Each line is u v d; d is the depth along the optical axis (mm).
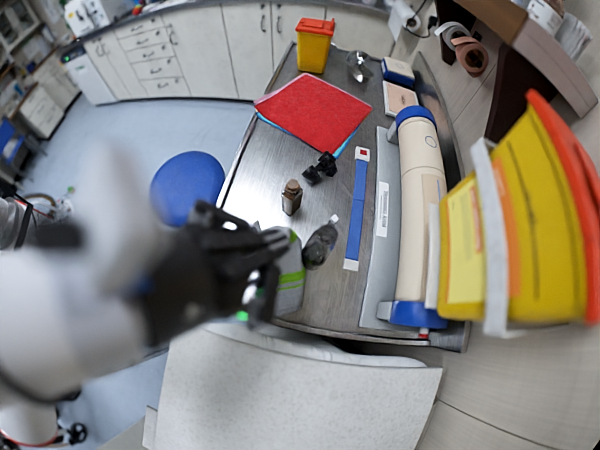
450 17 251
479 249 137
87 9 671
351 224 402
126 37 998
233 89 1456
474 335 220
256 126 496
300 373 236
